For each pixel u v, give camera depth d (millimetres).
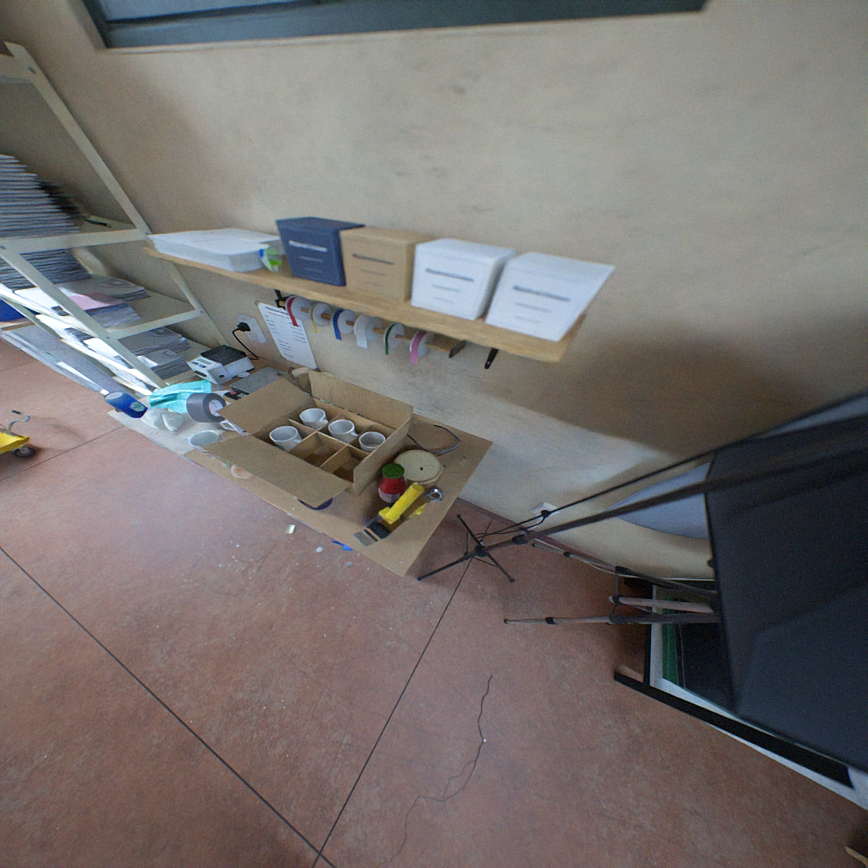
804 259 344
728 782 936
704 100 290
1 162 631
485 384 767
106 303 930
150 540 1385
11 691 984
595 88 314
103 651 1075
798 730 286
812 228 324
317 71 408
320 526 710
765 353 436
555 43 303
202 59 461
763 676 282
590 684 1095
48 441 1787
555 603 1294
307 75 417
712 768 956
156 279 1138
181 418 929
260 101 471
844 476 261
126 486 1591
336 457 781
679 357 495
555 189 395
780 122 282
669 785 923
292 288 519
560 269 346
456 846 815
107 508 1490
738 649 330
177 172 666
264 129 503
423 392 928
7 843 774
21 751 890
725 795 915
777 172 305
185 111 542
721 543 429
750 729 701
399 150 439
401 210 508
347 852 797
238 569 1314
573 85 319
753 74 268
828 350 400
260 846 795
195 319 1275
